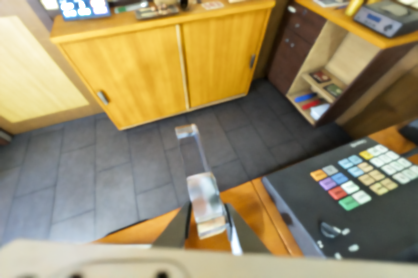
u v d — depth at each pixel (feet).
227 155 4.845
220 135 5.240
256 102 6.033
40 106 4.842
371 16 3.202
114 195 4.237
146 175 4.527
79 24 3.014
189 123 5.518
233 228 0.330
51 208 4.076
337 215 1.030
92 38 3.011
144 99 4.493
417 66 3.452
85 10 2.937
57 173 4.580
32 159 4.825
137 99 4.414
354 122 4.931
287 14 4.763
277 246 1.125
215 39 3.900
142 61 3.662
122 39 3.194
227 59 4.463
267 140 5.122
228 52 4.302
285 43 5.127
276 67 5.793
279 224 1.198
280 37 5.244
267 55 5.969
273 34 5.359
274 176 1.275
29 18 3.366
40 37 3.654
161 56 3.721
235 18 3.675
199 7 3.402
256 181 1.375
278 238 1.151
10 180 4.480
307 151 4.897
